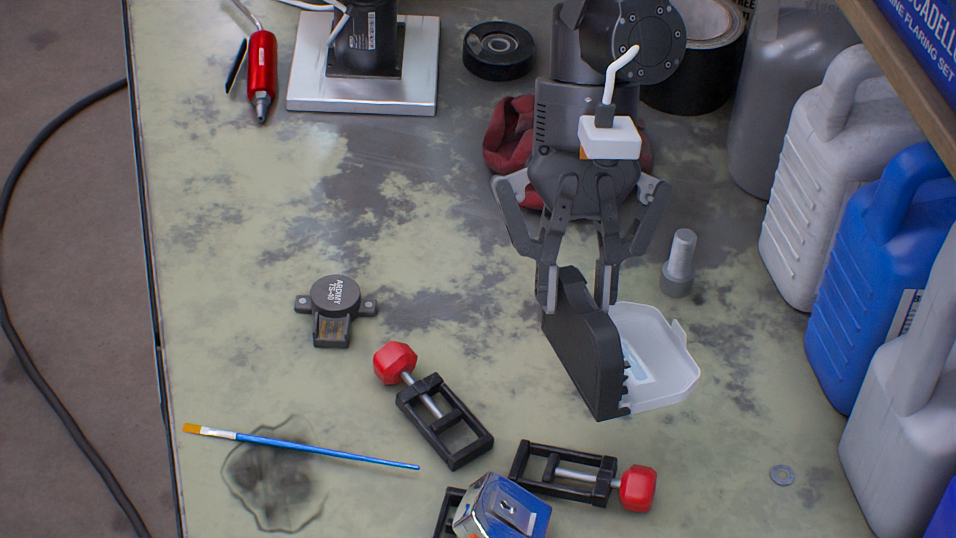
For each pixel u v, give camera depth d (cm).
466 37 151.3
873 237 110.3
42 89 293.3
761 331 127.7
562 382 122.6
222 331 124.7
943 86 85.7
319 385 121.1
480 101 147.9
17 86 293.7
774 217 128.9
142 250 262.8
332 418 118.7
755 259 133.9
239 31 154.2
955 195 110.7
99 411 236.7
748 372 124.3
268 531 110.7
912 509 108.5
